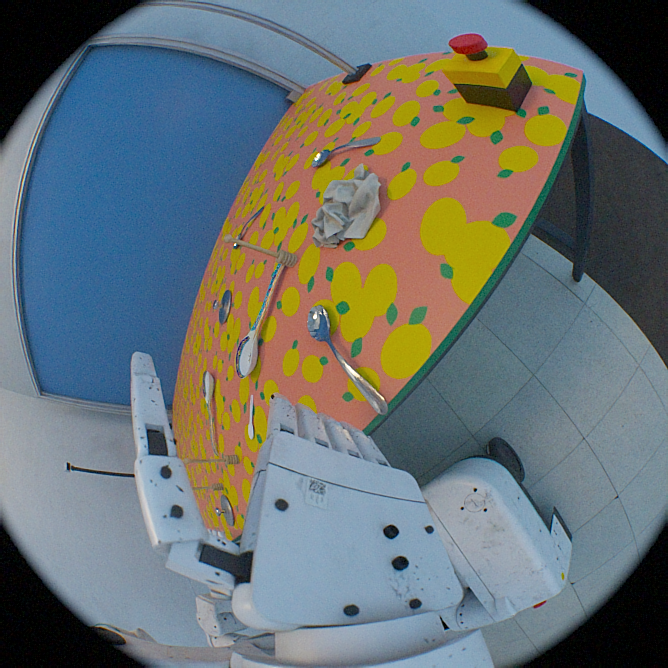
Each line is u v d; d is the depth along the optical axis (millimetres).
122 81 239
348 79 340
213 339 631
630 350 368
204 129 537
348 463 106
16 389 533
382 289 236
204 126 529
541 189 125
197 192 672
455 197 184
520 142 131
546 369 615
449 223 188
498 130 146
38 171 222
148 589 438
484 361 793
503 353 743
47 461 522
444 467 824
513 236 146
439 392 908
